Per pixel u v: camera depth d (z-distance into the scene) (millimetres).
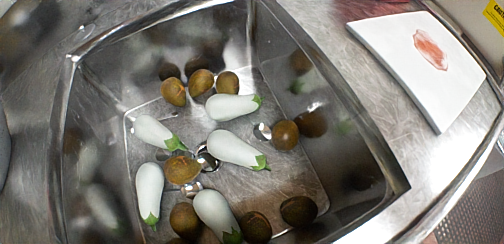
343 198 397
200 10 423
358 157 305
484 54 354
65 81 308
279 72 509
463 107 245
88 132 366
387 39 303
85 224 252
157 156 523
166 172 441
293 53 393
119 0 369
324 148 419
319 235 248
